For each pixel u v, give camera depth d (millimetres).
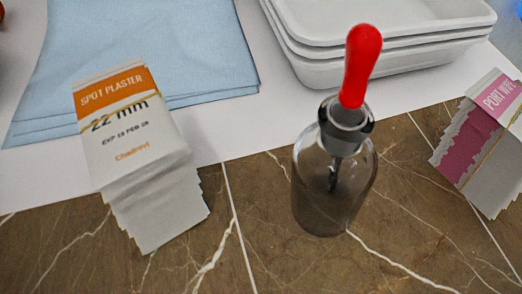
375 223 187
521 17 798
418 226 189
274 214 183
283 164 208
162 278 146
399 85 283
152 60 252
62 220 154
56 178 171
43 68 226
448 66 317
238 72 259
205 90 238
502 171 178
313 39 200
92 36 258
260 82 256
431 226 190
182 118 222
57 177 172
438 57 288
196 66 255
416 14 336
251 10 335
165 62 252
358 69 115
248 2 346
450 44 262
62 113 200
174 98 228
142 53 256
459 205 203
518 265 176
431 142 239
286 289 154
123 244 153
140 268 147
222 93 242
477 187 197
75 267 140
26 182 165
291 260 165
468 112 187
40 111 198
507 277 170
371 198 199
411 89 282
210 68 257
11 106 201
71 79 223
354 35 110
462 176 205
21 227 147
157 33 272
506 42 971
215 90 241
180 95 231
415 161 225
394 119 251
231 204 182
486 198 195
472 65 326
